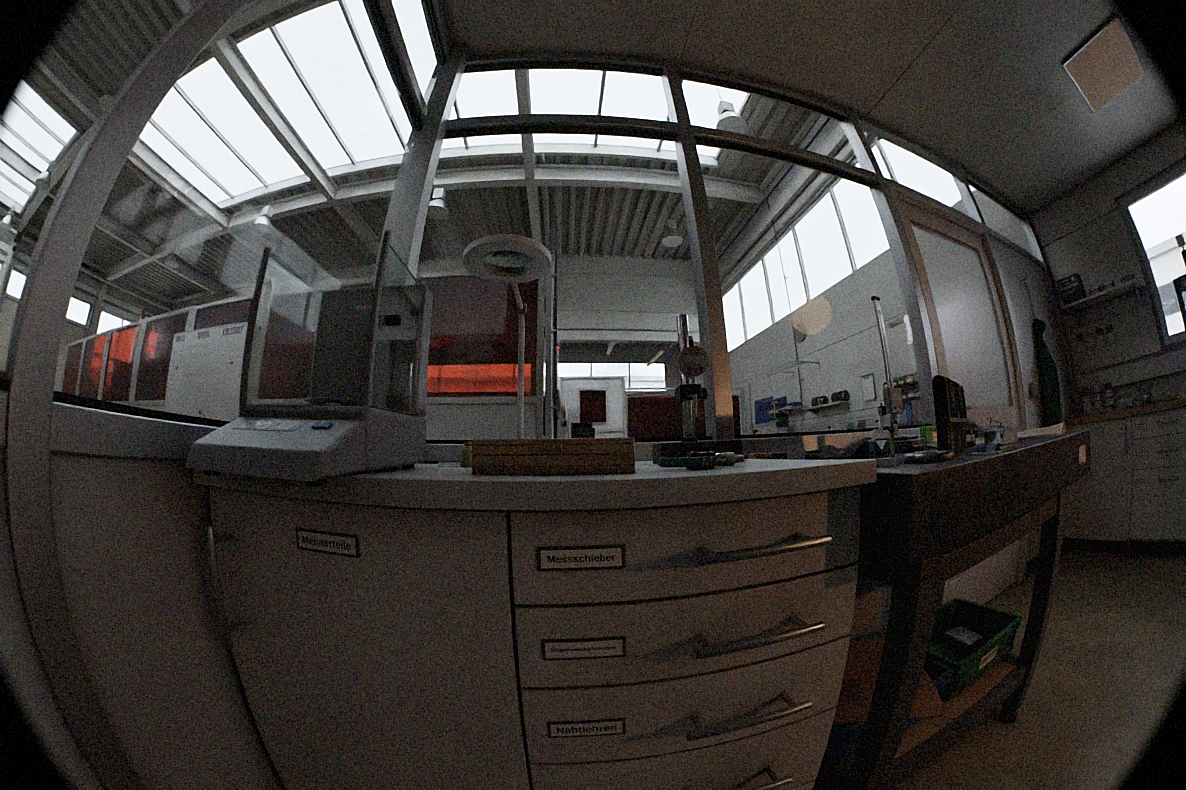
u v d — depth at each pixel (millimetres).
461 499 347
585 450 446
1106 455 835
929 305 1179
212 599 316
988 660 499
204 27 147
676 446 641
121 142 121
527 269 733
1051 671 411
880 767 341
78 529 122
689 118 1191
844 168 1249
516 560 371
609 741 343
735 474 373
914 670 374
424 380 591
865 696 520
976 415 1178
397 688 332
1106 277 897
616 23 1066
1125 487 649
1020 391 1223
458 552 366
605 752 340
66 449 118
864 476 386
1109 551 694
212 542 296
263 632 320
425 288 579
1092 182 772
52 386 100
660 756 344
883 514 394
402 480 344
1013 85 666
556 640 359
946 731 386
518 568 370
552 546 376
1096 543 820
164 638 205
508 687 346
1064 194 1092
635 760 340
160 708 144
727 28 1038
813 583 392
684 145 1164
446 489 347
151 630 188
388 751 312
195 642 256
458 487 348
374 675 332
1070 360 1352
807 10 849
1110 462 797
